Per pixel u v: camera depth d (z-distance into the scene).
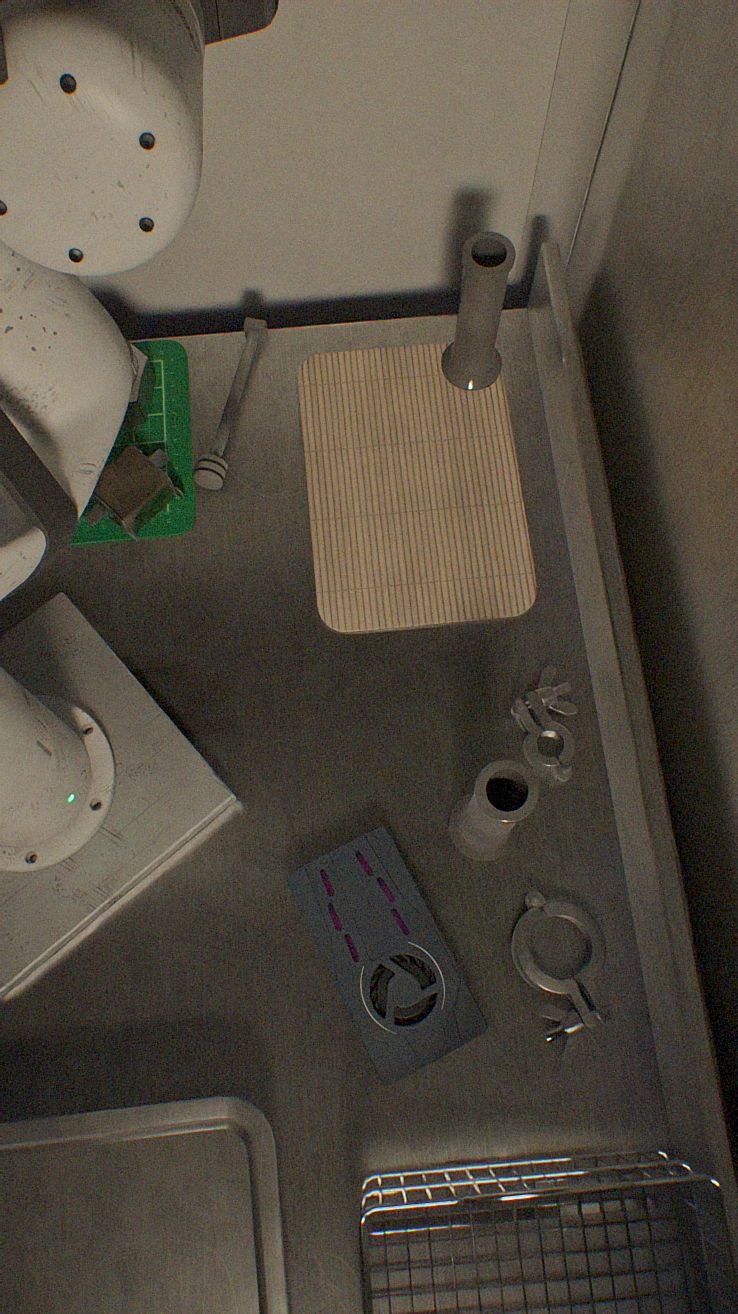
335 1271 0.643
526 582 0.785
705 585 0.613
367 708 0.758
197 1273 0.640
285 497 0.813
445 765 0.745
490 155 0.793
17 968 0.683
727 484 0.565
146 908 0.712
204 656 0.770
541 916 0.695
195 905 0.713
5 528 0.325
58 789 0.650
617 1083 0.678
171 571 0.792
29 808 0.627
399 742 0.750
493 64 0.714
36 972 0.699
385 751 0.748
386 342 0.858
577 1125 0.670
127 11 0.297
